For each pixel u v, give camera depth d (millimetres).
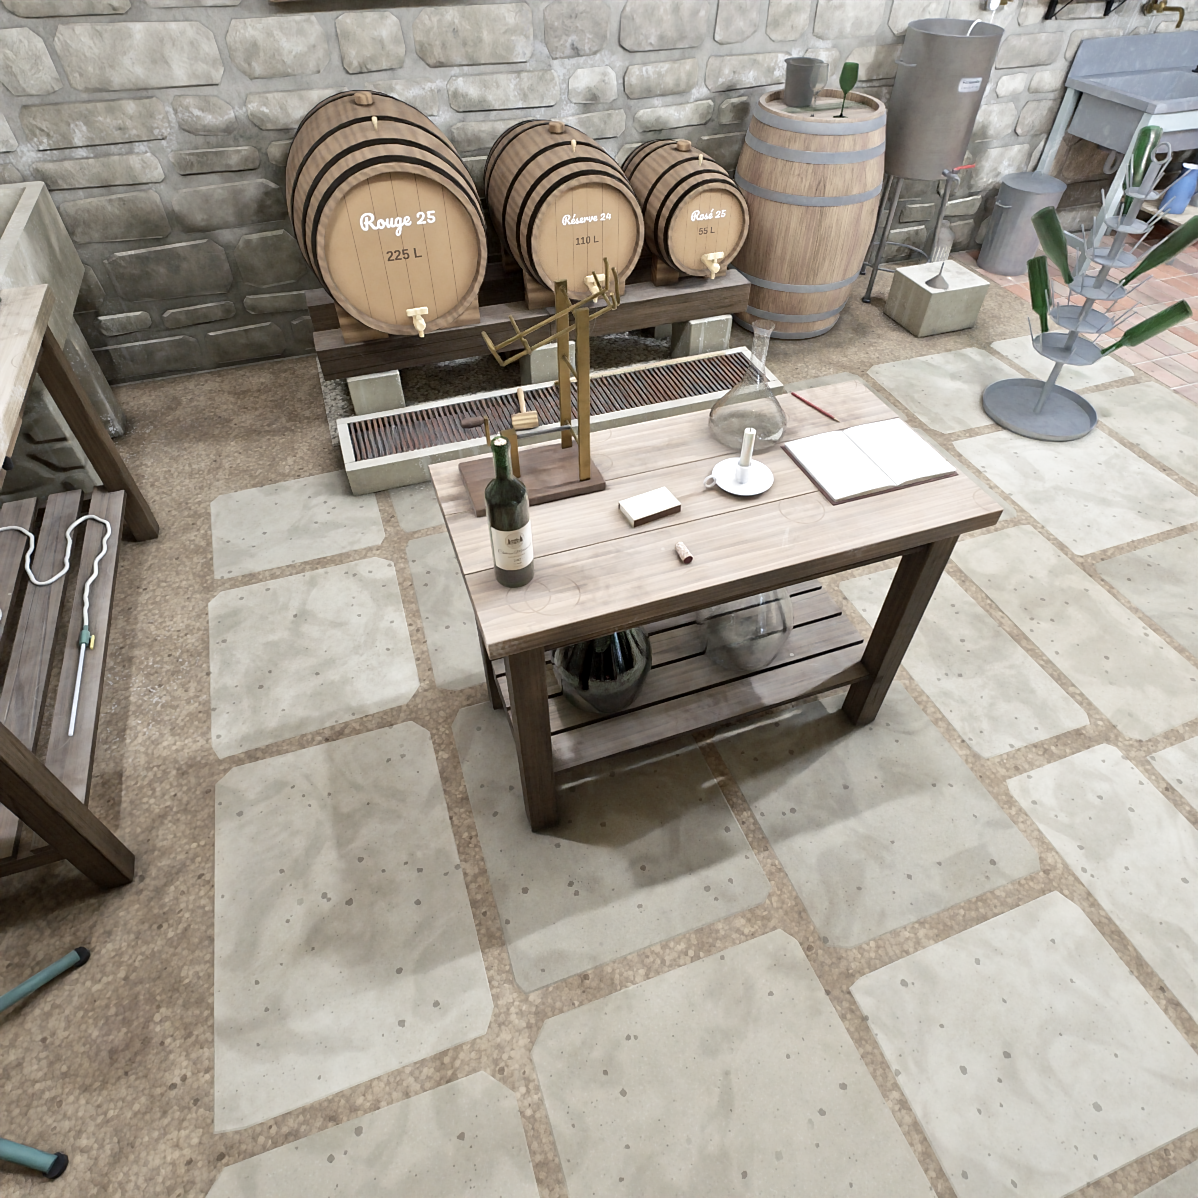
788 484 1613
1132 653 2334
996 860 1867
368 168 2299
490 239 3507
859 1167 1440
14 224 2486
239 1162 1440
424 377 3427
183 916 1760
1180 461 3036
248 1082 1530
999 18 3618
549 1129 1480
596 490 1586
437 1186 1416
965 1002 1642
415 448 2939
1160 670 2288
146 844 1882
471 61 3009
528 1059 1563
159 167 2902
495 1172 1431
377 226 2439
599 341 3673
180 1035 1589
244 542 2659
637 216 2782
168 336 3330
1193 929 1754
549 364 3152
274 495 2843
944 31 3463
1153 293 4112
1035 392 3384
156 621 2400
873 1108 1506
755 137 3223
